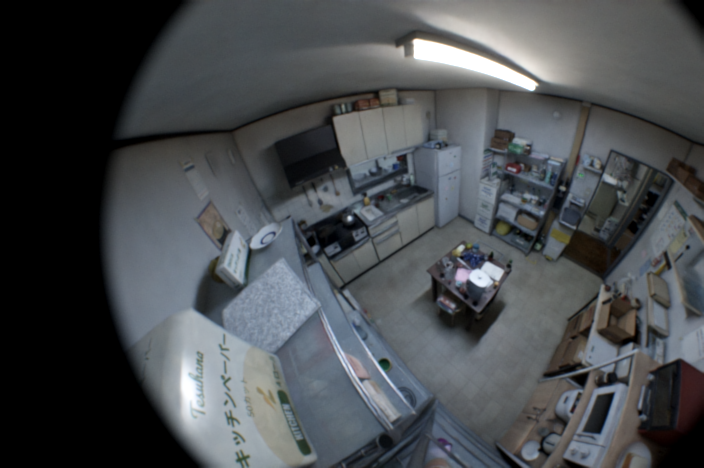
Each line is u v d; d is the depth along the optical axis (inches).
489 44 16.31
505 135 85.53
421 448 6.84
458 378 54.59
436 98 98.87
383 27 11.05
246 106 21.66
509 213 100.46
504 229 110.11
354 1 6.11
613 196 107.86
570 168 73.05
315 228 83.11
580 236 112.37
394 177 108.04
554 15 6.64
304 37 8.75
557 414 26.69
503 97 81.83
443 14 9.42
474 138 95.52
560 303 74.67
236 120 28.41
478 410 43.73
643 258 46.57
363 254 90.37
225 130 31.61
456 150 101.69
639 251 52.12
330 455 10.72
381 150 78.94
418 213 108.32
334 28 9.06
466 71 36.69
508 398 45.66
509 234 119.83
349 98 66.45
